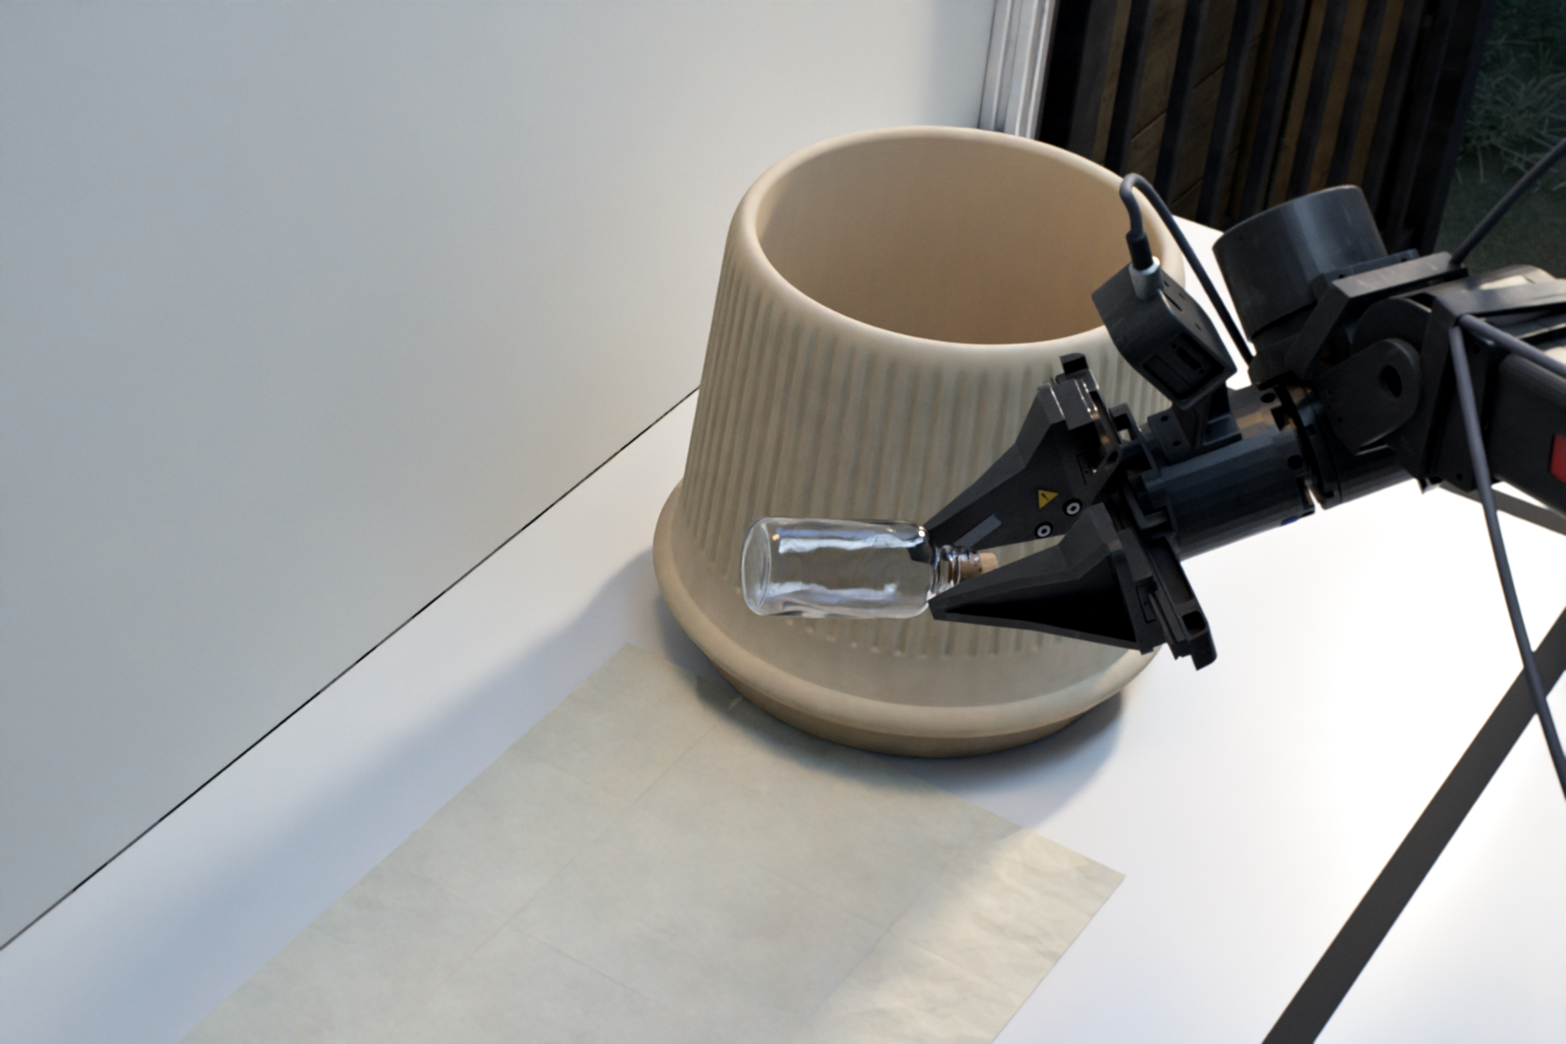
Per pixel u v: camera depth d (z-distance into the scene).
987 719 1.421
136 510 1.288
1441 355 1.013
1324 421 1.096
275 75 1.250
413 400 1.453
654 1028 1.307
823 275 1.528
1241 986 1.344
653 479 1.648
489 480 1.552
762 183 1.433
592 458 1.645
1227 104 2.702
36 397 1.197
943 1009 1.324
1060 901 1.384
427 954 1.339
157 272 1.233
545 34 1.424
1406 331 1.035
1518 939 1.376
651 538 1.604
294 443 1.376
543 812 1.420
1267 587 1.590
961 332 1.568
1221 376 1.066
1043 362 1.324
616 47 1.487
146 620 1.329
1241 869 1.408
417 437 1.471
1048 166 1.476
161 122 1.196
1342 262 1.097
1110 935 1.368
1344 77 3.464
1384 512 1.651
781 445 1.386
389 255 1.382
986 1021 1.319
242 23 1.216
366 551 1.472
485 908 1.364
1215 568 1.602
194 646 1.371
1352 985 1.347
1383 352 1.039
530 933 1.352
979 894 1.385
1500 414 1.006
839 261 1.527
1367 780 1.464
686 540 1.487
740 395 1.402
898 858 1.403
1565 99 4.024
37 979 1.317
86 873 1.368
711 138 1.616
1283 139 3.844
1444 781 1.466
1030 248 1.514
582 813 1.420
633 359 1.640
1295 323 1.104
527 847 1.399
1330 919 1.382
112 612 1.303
